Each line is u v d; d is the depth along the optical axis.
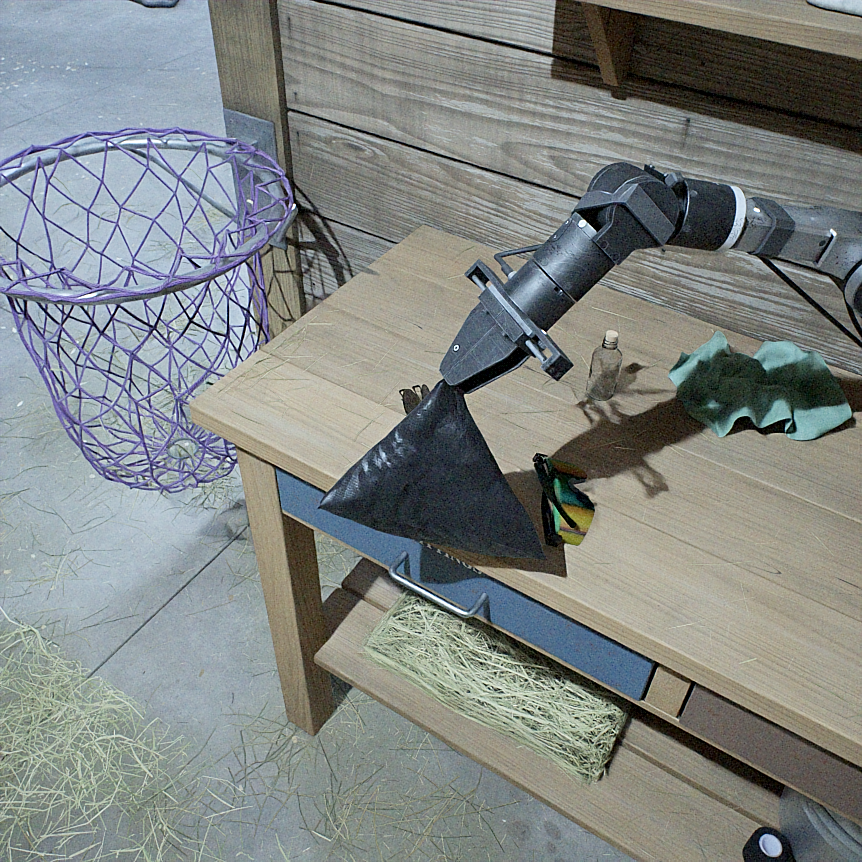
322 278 1.721
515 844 1.552
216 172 3.448
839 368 1.213
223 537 2.062
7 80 4.096
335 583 1.969
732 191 0.727
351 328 1.257
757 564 0.951
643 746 1.423
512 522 0.849
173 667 1.801
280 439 1.080
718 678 0.856
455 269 1.380
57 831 1.548
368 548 1.147
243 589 1.951
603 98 1.180
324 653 1.540
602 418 1.123
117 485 2.179
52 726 1.694
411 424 0.800
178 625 1.877
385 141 1.437
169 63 4.301
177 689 1.764
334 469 1.044
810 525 0.994
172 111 3.874
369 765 1.654
